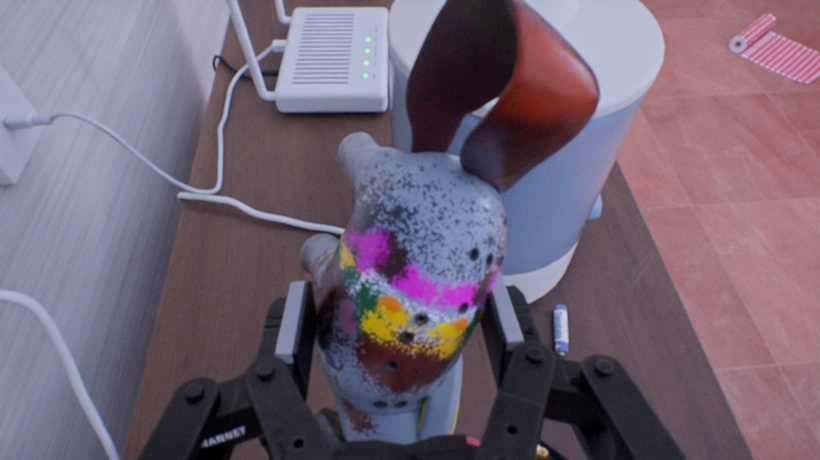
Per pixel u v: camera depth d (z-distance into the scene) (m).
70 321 0.476
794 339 1.014
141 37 0.662
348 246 0.173
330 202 0.524
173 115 0.752
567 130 0.139
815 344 1.008
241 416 0.141
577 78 0.128
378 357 0.164
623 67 0.284
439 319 0.160
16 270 0.410
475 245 0.160
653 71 0.287
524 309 0.171
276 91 0.581
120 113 0.595
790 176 1.284
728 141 1.360
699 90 1.491
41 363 0.433
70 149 0.493
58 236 0.467
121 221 0.582
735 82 1.515
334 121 0.599
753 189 1.257
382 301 0.160
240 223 0.507
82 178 0.511
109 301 0.546
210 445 0.141
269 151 0.569
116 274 0.564
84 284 0.503
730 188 1.258
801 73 1.540
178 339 0.431
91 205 0.524
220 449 0.144
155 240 0.667
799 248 1.149
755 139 1.366
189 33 0.840
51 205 0.459
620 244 0.493
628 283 0.466
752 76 1.533
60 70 0.485
